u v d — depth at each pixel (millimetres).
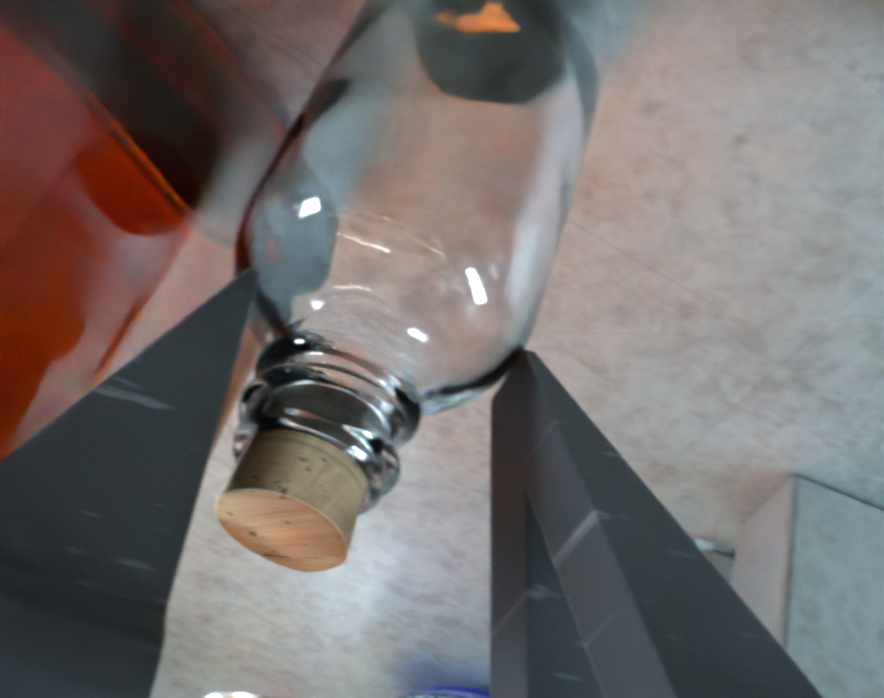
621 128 194
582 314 230
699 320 222
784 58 176
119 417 102
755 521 257
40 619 73
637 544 118
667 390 239
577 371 243
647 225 208
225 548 344
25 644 71
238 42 202
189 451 102
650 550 118
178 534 93
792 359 223
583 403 250
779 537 240
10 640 70
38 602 75
